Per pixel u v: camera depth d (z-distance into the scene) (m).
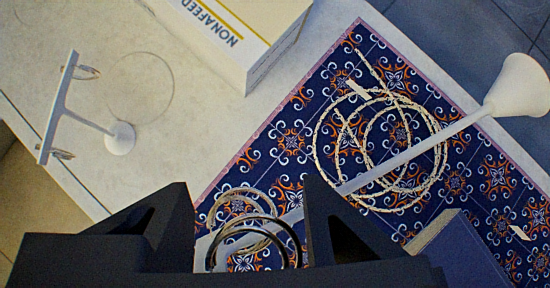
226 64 0.334
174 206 0.107
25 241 0.074
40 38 0.366
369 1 1.110
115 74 0.379
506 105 0.175
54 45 0.369
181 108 0.389
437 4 1.153
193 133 0.388
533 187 0.453
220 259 0.140
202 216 0.377
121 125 0.365
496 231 0.435
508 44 1.185
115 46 0.383
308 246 0.127
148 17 0.394
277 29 0.319
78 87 0.369
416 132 0.432
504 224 0.438
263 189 0.392
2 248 0.815
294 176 0.400
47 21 0.370
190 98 0.392
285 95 0.411
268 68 0.390
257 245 0.175
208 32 0.308
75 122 0.364
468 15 1.170
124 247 0.077
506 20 1.198
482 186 0.439
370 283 0.075
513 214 0.442
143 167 0.373
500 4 1.203
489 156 0.446
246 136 0.398
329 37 0.429
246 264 0.378
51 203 0.864
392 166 0.165
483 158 0.444
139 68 0.385
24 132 0.351
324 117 0.415
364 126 0.422
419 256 0.079
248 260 0.379
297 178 0.400
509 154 0.453
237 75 0.339
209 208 0.379
